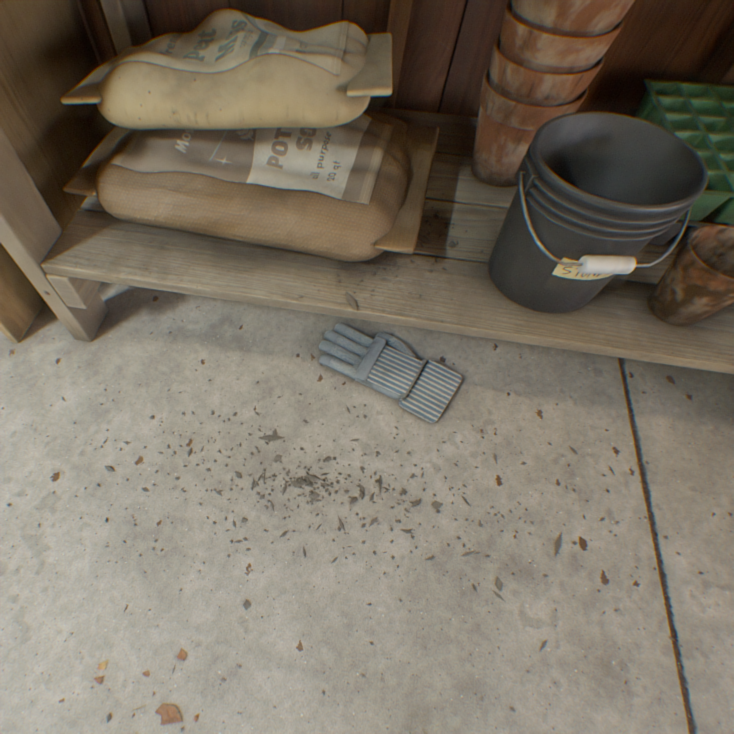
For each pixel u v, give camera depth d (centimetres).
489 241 68.6
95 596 60.9
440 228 70.0
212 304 87.2
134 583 61.8
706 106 70.5
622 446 72.3
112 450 71.7
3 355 81.0
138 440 72.6
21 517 66.3
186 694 55.4
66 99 57.7
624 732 53.5
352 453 71.6
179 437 72.9
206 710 54.6
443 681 56.1
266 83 53.6
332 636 58.6
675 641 58.7
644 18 75.9
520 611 60.1
